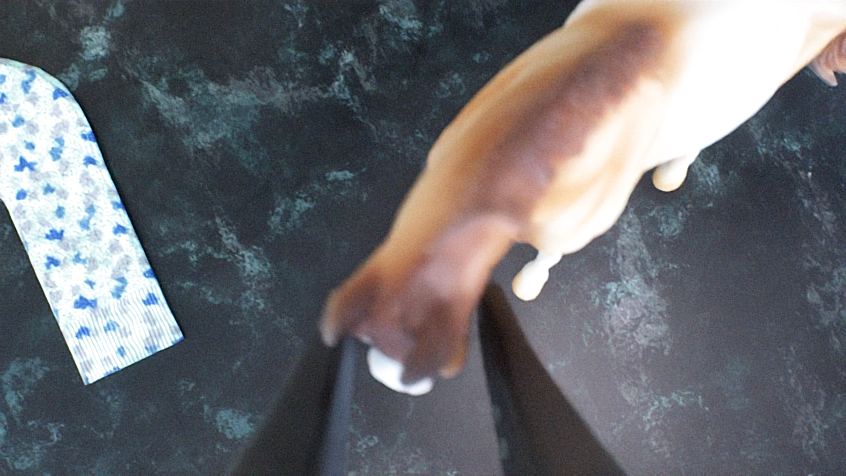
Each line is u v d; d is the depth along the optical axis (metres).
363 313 0.086
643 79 0.120
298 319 0.372
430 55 0.375
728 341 0.371
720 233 0.373
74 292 0.365
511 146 0.089
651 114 0.125
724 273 0.372
